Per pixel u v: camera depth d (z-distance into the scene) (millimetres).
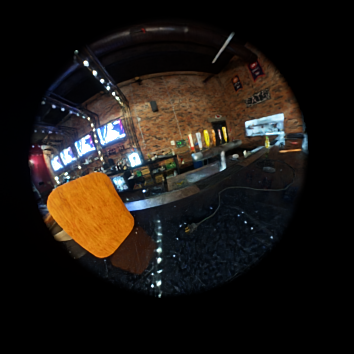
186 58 1848
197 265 105
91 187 194
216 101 3061
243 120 2756
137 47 1102
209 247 148
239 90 2216
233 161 1062
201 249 151
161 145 3111
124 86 2417
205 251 140
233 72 1933
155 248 186
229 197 326
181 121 3044
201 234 206
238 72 1731
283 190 151
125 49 1037
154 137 3021
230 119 3325
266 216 131
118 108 2589
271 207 142
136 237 239
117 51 999
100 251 119
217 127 4001
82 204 147
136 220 348
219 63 1973
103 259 115
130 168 2316
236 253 93
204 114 3109
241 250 93
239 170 531
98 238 141
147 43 1052
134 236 245
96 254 102
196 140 3265
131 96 2572
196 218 289
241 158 984
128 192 2596
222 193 378
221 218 238
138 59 1539
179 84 2720
